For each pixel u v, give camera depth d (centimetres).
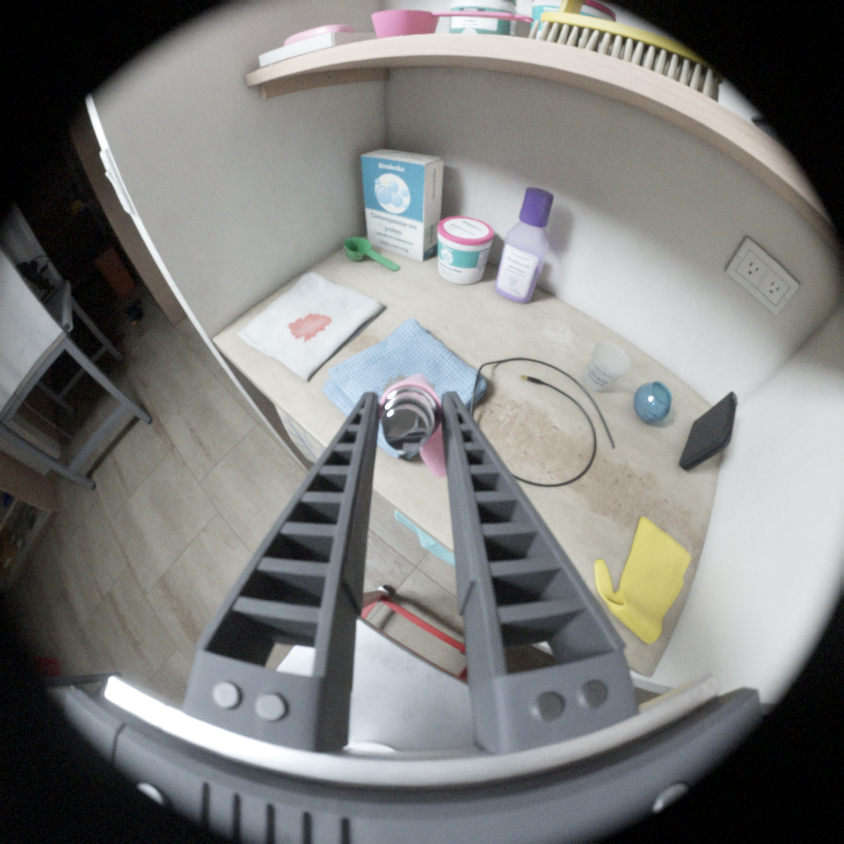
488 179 47.3
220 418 140.6
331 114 38.7
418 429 8.0
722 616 21.0
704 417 38.9
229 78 21.8
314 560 6.3
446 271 56.2
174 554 106.5
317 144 41.8
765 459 27.5
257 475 126.9
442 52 14.1
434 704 30.3
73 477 101.5
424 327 51.7
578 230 44.3
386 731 28.1
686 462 36.9
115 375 156.2
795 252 18.0
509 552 6.1
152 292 147.6
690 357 44.2
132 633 84.5
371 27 26.9
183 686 77.3
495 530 5.8
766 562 18.9
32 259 67.7
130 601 92.0
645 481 38.4
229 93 23.8
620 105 23.3
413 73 35.4
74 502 111.1
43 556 90.5
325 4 18.6
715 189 22.9
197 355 161.9
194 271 40.5
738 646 15.7
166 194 28.4
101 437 111.8
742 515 27.7
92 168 67.6
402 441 8.0
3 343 46.5
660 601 29.2
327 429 42.1
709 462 39.6
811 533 13.8
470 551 5.5
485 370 47.4
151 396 147.2
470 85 33.3
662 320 44.3
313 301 54.0
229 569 106.2
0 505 68.5
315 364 46.7
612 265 44.6
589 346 50.9
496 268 61.3
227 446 133.2
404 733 28.0
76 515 107.6
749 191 18.8
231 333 51.6
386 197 52.7
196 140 26.1
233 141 30.6
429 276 59.0
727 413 31.7
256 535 114.1
